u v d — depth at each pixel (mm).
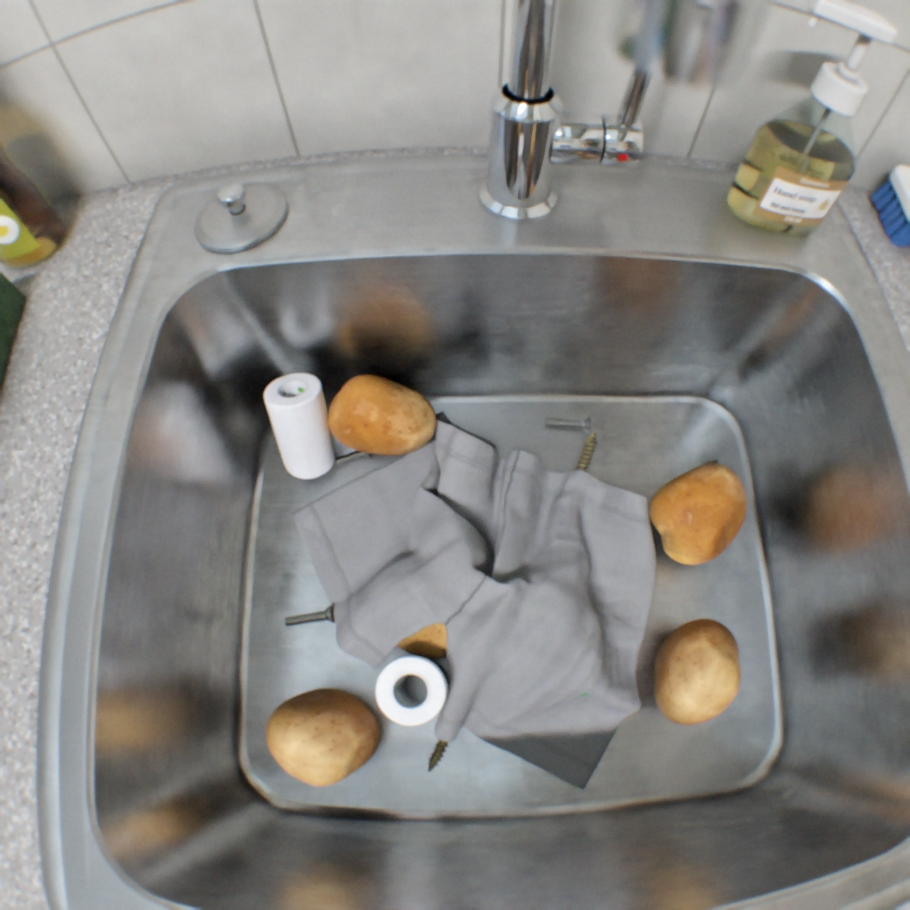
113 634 247
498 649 334
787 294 338
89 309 313
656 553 420
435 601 348
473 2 254
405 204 334
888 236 337
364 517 432
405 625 347
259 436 454
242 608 402
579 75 301
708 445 454
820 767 300
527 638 336
